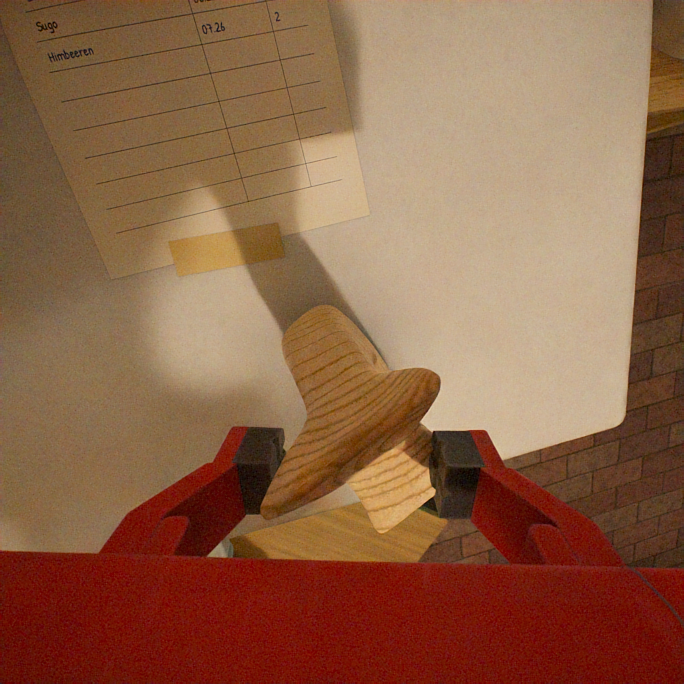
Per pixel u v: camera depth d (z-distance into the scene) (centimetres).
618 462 151.0
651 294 129.9
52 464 21.2
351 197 20.1
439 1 18.3
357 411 8.1
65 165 17.2
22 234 17.7
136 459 22.0
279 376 22.3
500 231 22.3
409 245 21.5
